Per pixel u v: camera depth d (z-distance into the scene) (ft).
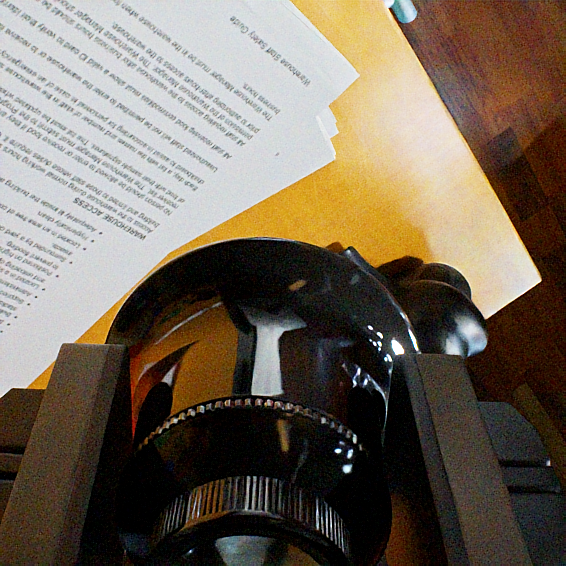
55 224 1.475
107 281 1.601
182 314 0.352
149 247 1.582
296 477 0.281
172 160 1.472
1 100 1.287
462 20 4.898
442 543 0.256
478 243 2.017
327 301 0.353
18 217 1.439
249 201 1.646
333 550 0.265
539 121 5.652
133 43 1.302
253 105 1.455
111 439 0.307
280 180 1.638
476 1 4.840
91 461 0.277
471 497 0.271
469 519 0.262
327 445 0.288
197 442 0.286
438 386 0.322
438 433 0.298
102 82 1.328
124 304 0.366
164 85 1.370
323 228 1.812
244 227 1.734
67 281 1.568
